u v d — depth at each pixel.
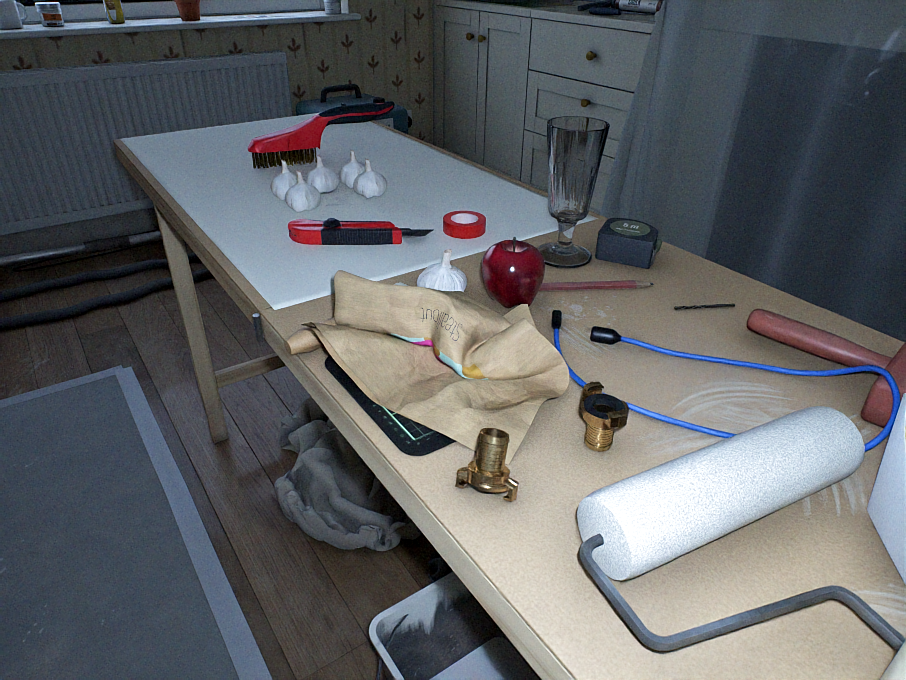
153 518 1.420
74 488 1.494
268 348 2.023
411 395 0.593
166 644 1.167
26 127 2.343
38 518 1.417
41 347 2.016
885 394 0.551
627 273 0.829
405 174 1.174
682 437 0.553
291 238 0.906
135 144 1.330
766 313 0.673
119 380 1.862
